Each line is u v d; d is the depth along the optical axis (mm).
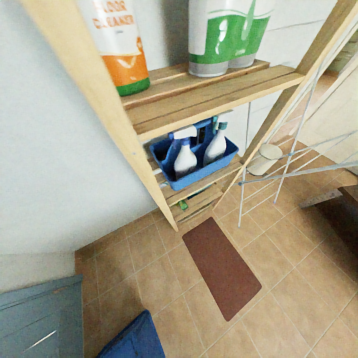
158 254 1105
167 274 1019
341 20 214
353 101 1275
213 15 220
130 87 252
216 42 249
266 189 1421
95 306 932
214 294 930
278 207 1293
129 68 230
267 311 869
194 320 863
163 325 858
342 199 1146
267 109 892
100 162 533
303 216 1227
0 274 622
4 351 537
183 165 444
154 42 334
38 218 597
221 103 223
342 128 1415
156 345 779
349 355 747
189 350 790
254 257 1054
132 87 255
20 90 284
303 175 1503
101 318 893
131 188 793
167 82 299
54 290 801
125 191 785
